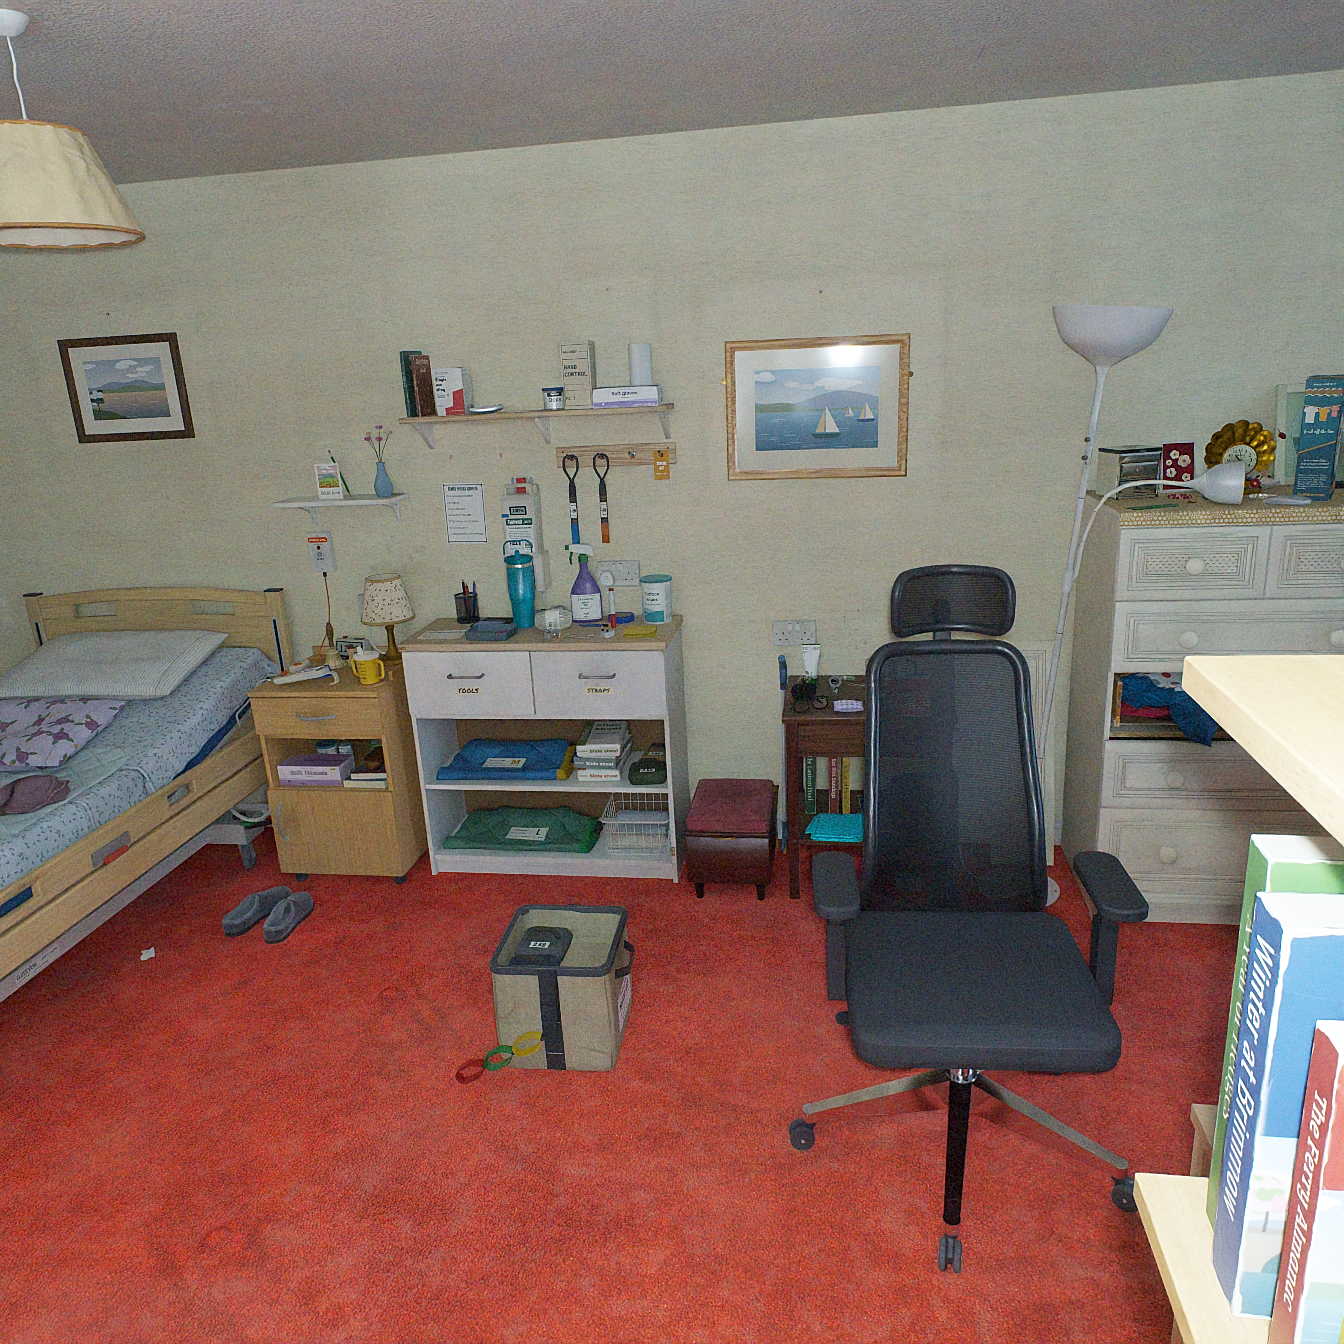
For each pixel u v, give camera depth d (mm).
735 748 3674
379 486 3463
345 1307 1940
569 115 2837
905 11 2122
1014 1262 1957
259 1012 2868
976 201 3042
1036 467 3233
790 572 3456
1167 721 2936
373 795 3416
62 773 3037
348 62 2257
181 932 3315
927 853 2339
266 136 2886
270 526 3712
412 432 3524
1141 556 2788
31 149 1845
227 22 1969
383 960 3091
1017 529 3297
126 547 3830
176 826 3123
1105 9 2180
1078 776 3282
